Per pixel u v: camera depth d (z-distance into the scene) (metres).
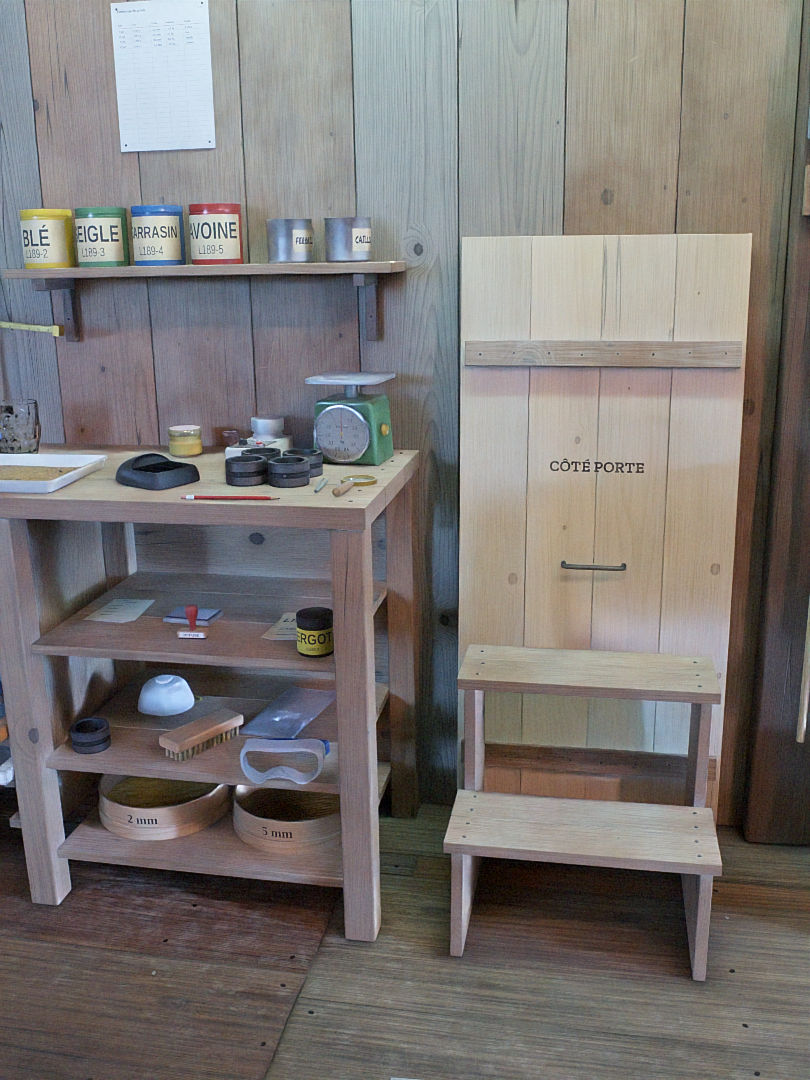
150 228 2.042
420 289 2.107
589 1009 1.751
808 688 2.042
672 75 1.914
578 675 1.940
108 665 2.365
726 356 1.938
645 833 1.845
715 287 1.934
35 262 2.105
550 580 2.099
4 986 1.822
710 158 1.941
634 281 1.959
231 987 1.817
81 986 1.822
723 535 2.018
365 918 1.918
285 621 2.007
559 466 2.052
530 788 2.192
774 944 1.906
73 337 2.245
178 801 2.171
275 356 2.201
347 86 2.027
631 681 1.909
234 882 2.128
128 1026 1.725
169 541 2.327
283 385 2.214
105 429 2.318
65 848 2.037
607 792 2.163
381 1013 1.750
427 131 2.022
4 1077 1.612
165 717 2.158
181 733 1.986
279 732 2.076
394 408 2.183
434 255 2.083
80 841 2.062
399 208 2.071
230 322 2.198
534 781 2.188
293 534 2.267
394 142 2.039
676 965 1.855
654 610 2.071
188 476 1.889
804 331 1.934
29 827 2.007
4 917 2.017
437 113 2.009
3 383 2.334
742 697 2.211
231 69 2.058
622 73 1.929
